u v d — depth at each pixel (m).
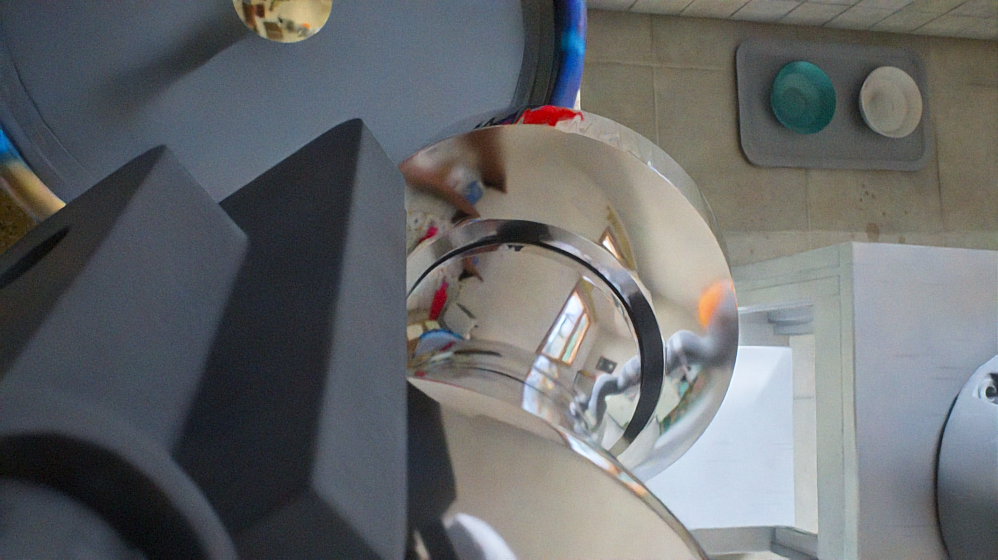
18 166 0.226
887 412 0.647
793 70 1.558
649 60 1.515
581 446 0.052
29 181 0.226
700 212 0.109
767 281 0.777
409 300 0.106
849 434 0.644
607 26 1.499
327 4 0.262
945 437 0.652
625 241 0.105
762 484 1.221
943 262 0.673
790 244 1.558
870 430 0.641
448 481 0.051
